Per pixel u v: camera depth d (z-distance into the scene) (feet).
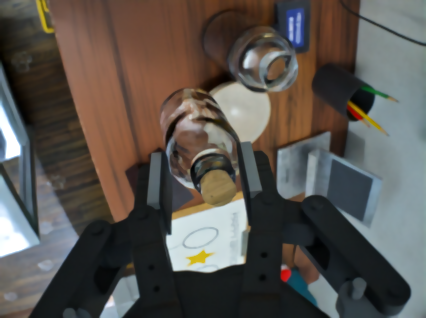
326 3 2.067
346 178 2.410
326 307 3.939
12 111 3.638
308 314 0.353
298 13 1.963
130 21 1.706
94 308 0.441
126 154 2.090
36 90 4.094
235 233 2.809
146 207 0.502
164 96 1.993
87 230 0.478
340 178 2.455
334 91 2.152
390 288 0.350
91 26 1.644
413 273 2.382
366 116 2.151
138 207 0.504
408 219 2.336
